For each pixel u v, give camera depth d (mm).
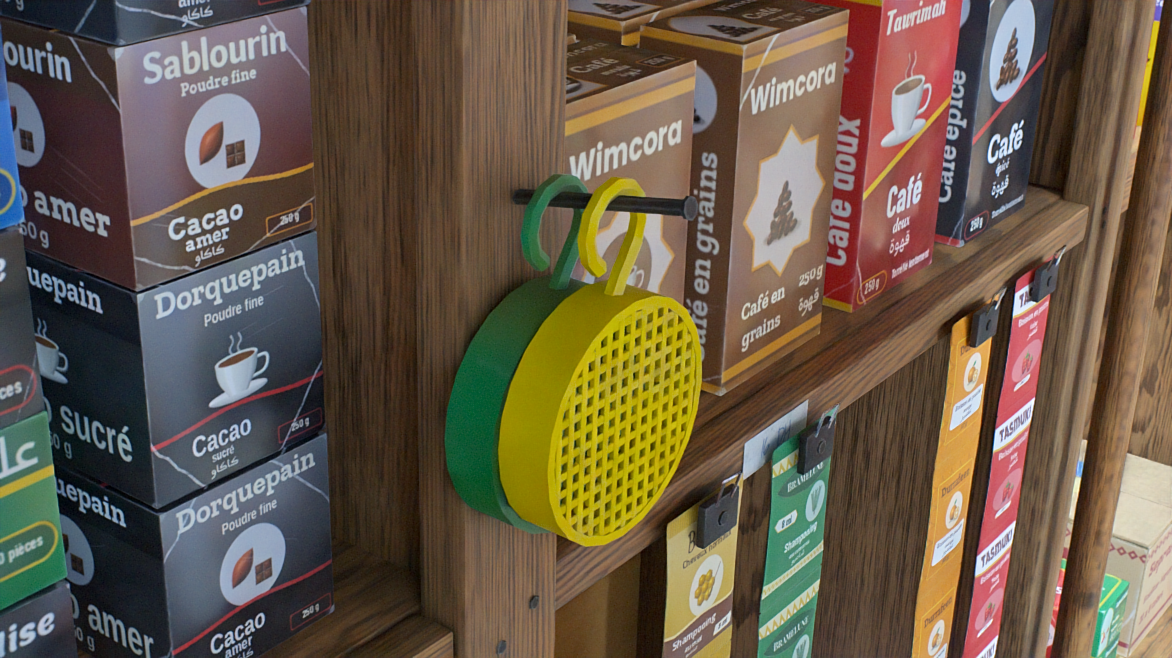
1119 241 1496
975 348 802
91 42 406
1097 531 986
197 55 422
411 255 502
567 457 460
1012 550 1020
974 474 1036
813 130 682
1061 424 975
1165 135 885
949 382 790
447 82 451
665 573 1229
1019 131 871
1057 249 891
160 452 448
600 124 556
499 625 535
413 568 549
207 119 430
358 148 502
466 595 516
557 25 475
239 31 431
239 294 456
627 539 594
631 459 492
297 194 464
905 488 1071
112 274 431
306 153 463
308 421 493
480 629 527
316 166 516
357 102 496
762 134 648
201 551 469
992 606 936
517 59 464
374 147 497
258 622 498
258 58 439
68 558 490
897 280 796
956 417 807
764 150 653
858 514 1102
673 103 591
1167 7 864
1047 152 939
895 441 1065
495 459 467
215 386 458
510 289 490
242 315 459
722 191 645
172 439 451
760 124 644
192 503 462
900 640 1113
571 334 457
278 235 462
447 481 503
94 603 489
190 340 446
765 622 693
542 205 463
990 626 951
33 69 424
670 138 595
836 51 680
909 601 1098
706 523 608
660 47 642
